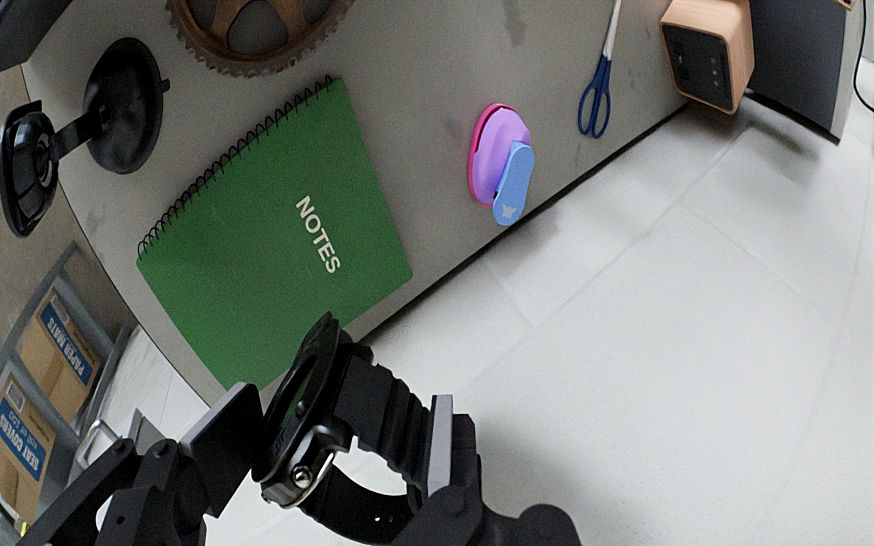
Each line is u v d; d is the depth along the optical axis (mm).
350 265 247
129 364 564
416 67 219
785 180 263
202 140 156
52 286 363
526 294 284
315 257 229
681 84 351
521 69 261
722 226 258
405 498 129
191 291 179
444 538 51
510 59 252
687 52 301
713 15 248
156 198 147
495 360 254
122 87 90
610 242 291
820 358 151
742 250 234
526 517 55
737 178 289
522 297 283
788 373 159
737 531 125
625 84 326
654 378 201
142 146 120
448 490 62
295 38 151
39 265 341
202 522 58
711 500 142
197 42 111
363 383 88
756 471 138
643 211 303
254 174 179
